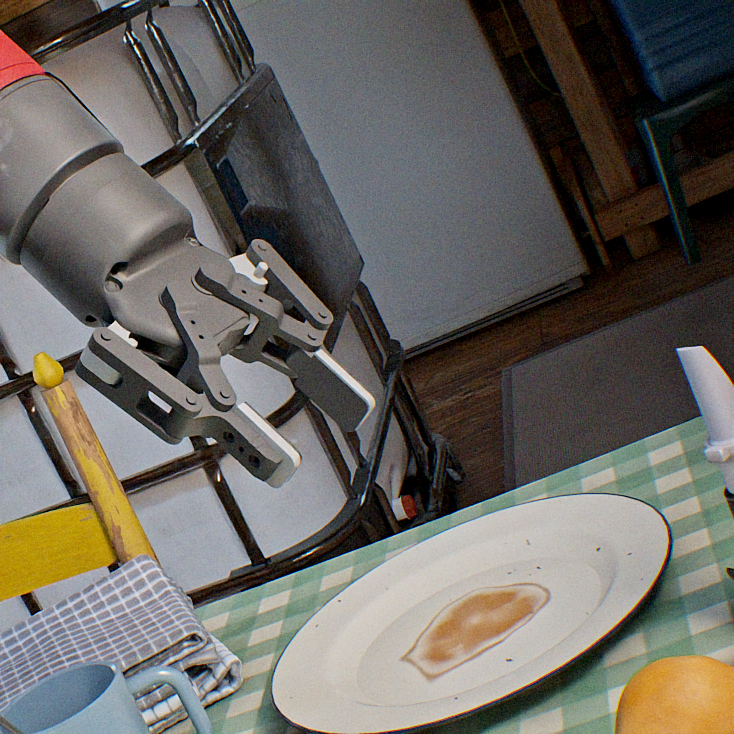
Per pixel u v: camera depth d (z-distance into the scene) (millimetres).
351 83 4069
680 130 4841
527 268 4120
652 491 1029
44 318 2477
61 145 769
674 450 1071
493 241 4115
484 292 4154
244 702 1039
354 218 4172
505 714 860
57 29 5212
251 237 2513
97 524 1303
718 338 3348
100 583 1153
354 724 894
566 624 913
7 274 2470
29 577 1343
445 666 940
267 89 3019
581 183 4770
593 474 1103
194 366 739
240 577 2492
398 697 933
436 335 4211
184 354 753
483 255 4128
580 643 851
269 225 2640
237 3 4075
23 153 768
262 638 1123
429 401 3947
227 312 771
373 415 2940
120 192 762
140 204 760
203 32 2956
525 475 3192
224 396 727
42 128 772
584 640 852
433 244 4144
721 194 4283
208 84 2796
